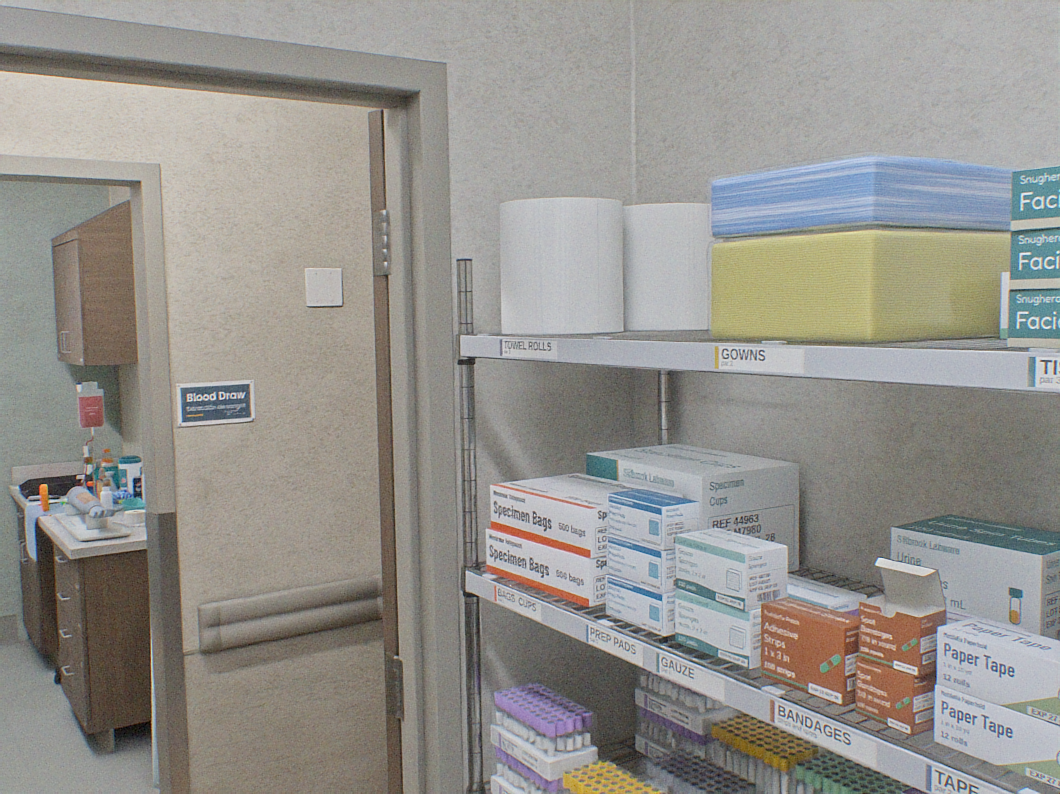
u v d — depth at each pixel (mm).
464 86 1773
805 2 1614
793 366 1067
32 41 1395
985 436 1403
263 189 3030
